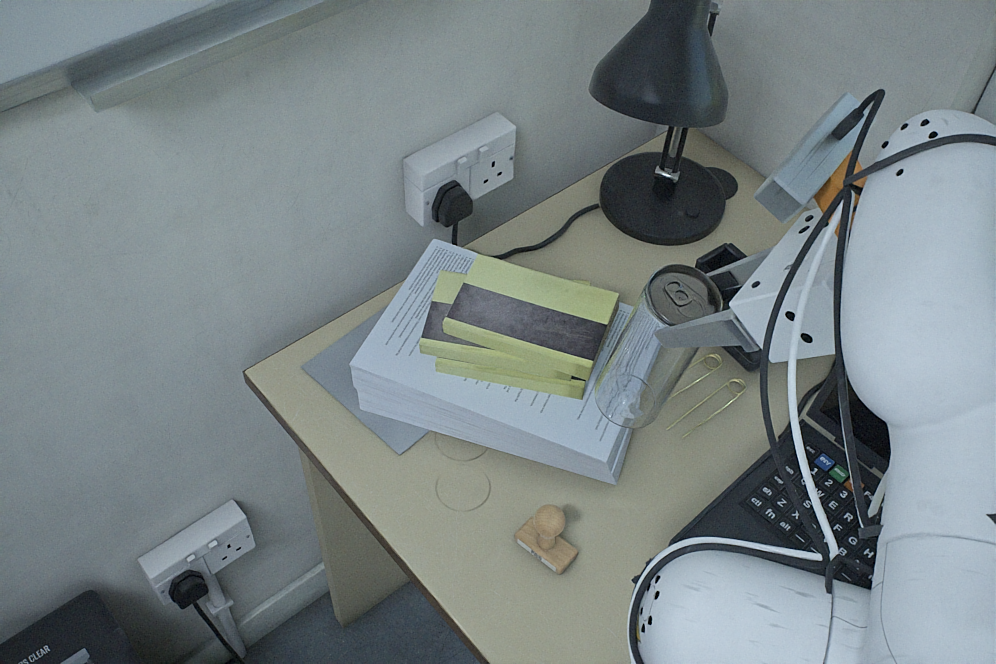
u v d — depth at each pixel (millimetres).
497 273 1107
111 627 1247
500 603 1011
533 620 1001
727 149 1458
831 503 1074
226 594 1557
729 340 701
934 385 459
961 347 454
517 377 1085
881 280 484
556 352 1044
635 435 1143
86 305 1023
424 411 1113
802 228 683
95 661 1219
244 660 1703
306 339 1207
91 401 1114
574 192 1386
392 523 1060
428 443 1124
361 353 1116
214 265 1108
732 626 508
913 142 516
